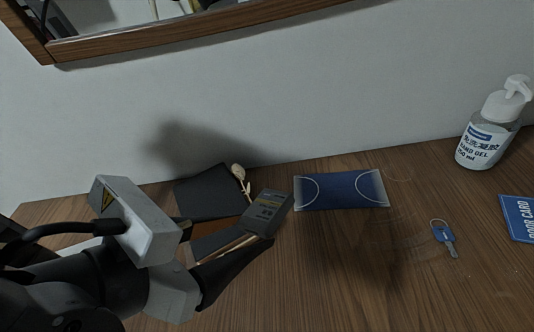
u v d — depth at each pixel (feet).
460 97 1.716
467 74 1.608
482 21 1.408
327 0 1.256
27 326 0.381
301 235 1.595
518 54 1.538
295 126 1.842
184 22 1.310
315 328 1.271
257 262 1.536
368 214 1.605
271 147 1.979
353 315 1.277
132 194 0.678
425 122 1.847
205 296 0.724
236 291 1.452
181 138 1.901
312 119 1.802
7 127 1.820
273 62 1.514
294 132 1.880
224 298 1.441
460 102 1.742
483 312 1.207
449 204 1.557
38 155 1.999
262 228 1.067
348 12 1.348
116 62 1.508
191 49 1.457
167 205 1.973
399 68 1.563
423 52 1.504
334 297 1.341
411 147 1.891
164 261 0.603
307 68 1.544
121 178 0.743
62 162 2.053
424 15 1.374
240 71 1.548
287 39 1.428
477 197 1.557
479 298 1.242
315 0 1.255
